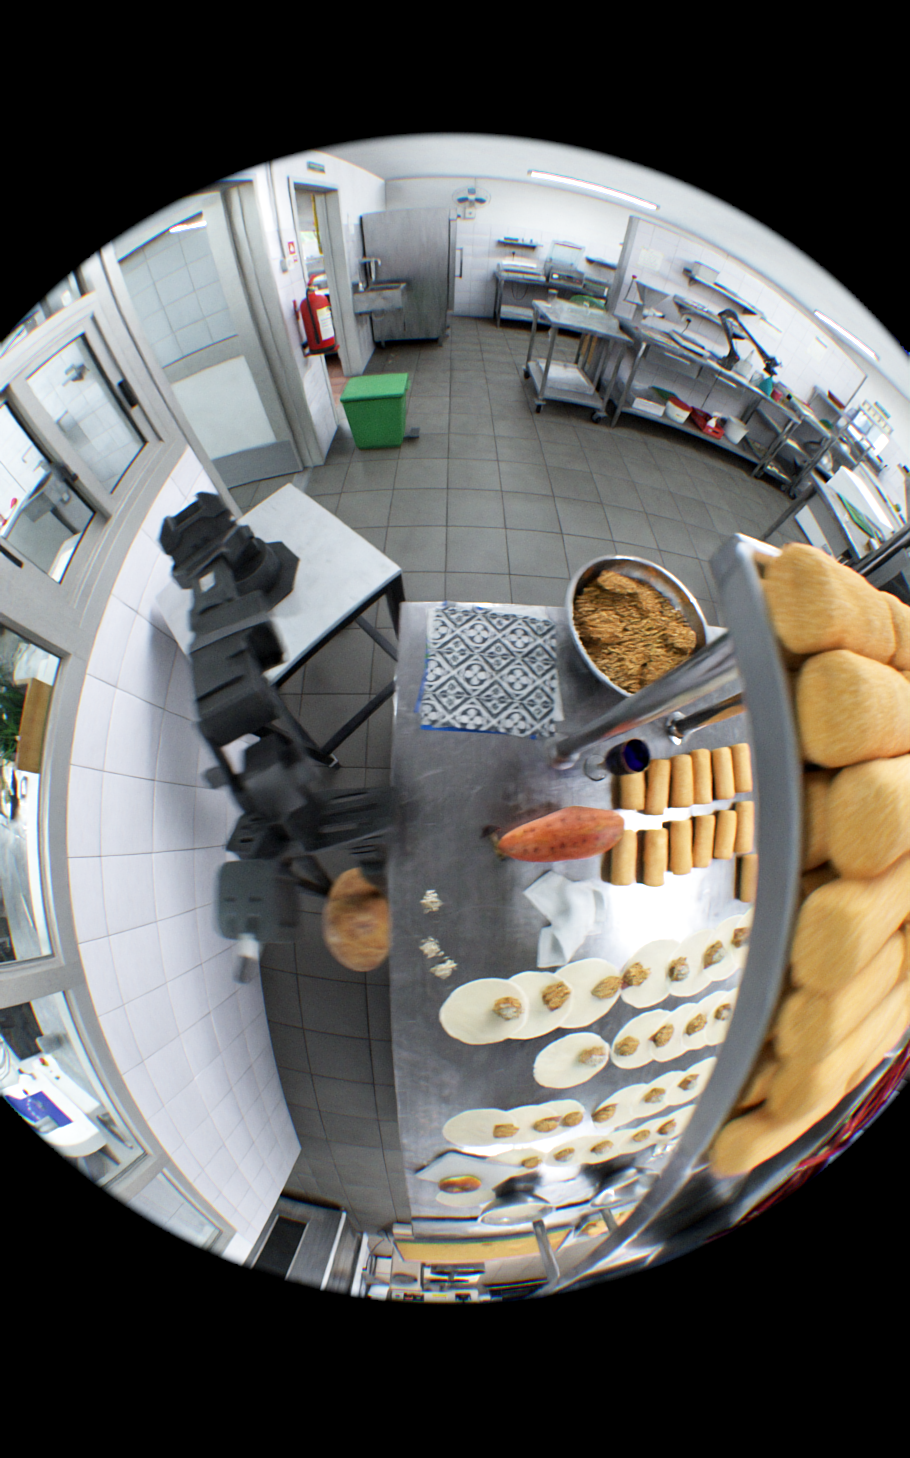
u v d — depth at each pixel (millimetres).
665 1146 338
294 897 184
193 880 891
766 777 111
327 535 749
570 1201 288
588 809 521
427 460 1833
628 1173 286
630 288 976
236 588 645
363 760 1418
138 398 411
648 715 313
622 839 541
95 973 394
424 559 1644
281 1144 740
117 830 604
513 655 644
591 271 1713
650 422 2105
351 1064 1084
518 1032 485
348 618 725
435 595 1596
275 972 1190
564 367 1934
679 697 259
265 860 176
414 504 1735
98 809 549
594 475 1846
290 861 275
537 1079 453
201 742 1009
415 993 506
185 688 919
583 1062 452
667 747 613
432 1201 313
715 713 489
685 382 1743
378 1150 909
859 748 65
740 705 429
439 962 521
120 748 642
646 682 562
